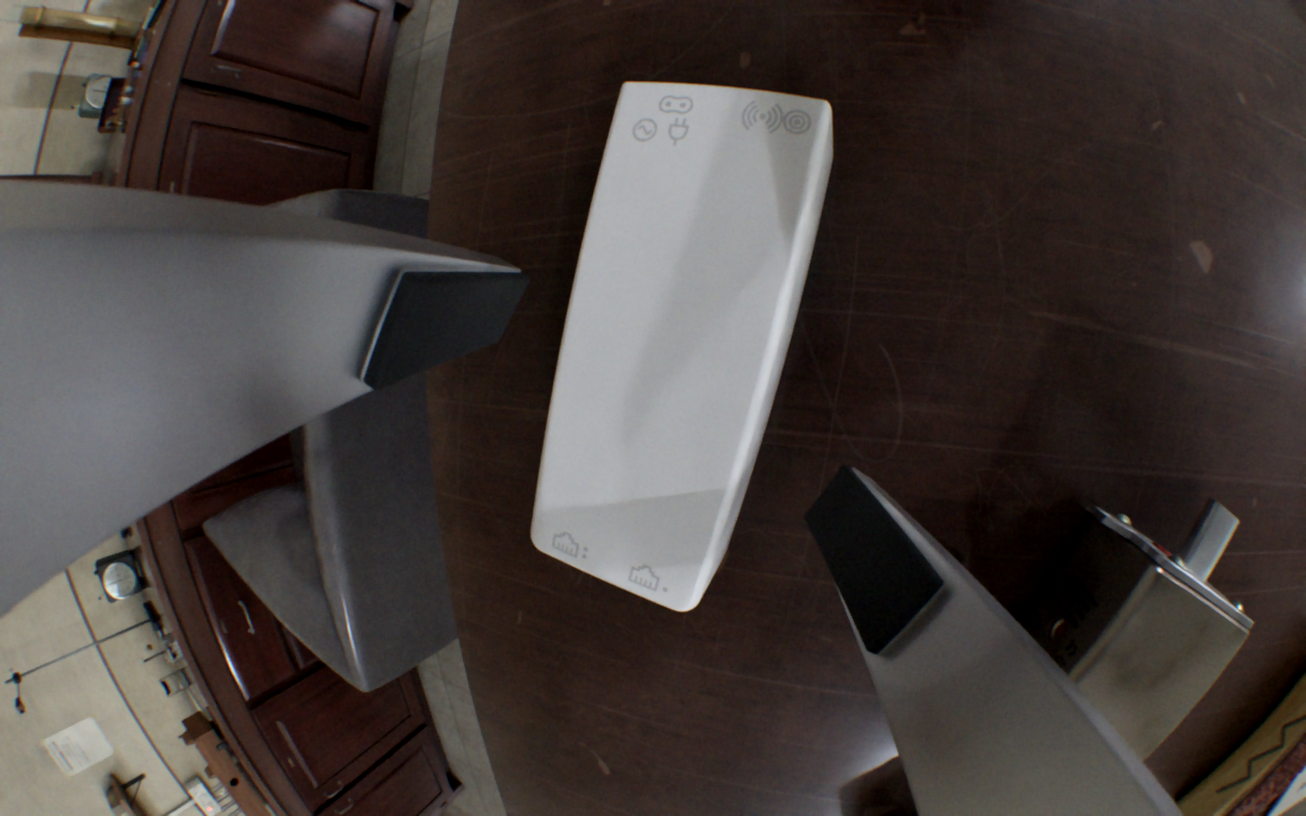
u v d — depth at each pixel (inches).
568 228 4.20
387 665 22.34
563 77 3.94
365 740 50.50
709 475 3.08
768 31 3.19
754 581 4.13
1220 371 2.15
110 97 19.38
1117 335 2.61
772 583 4.07
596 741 5.29
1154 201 2.21
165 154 23.41
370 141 48.98
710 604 4.33
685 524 3.20
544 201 4.24
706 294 2.89
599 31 3.71
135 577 33.49
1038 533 3.11
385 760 53.50
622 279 3.07
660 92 2.73
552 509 3.59
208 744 31.71
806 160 2.51
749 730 4.43
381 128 49.64
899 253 3.23
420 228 19.35
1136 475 2.67
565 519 3.56
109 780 23.28
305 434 17.63
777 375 3.42
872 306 3.39
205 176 28.28
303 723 41.30
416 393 21.64
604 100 3.84
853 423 3.60
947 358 3.23
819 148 2.48
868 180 3.21
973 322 3.11
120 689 31.92
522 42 4.02
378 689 54.38
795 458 3.82
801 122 2.47
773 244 2.68
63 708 20.78
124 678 33.23
